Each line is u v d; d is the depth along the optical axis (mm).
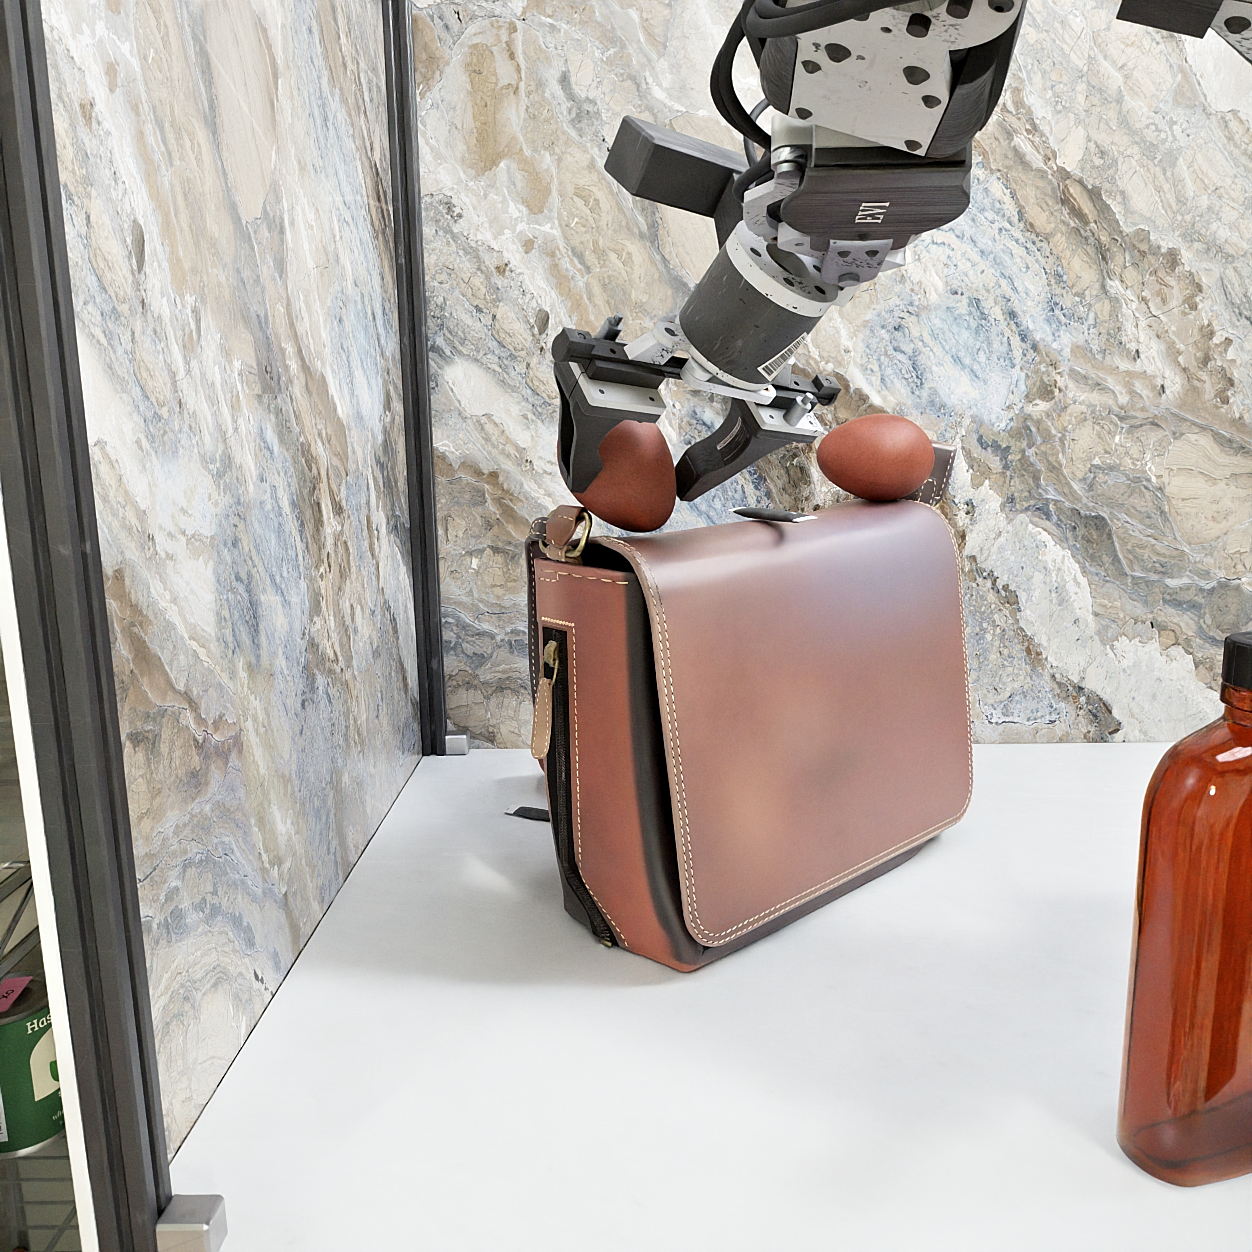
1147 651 960
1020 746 970
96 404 402
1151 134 876
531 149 885
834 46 297
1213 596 949
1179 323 905
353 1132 472
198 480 493
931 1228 412
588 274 904
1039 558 945
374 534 808
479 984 590
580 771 627
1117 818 804
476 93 878
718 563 595
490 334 915
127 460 425
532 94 877
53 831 364
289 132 624
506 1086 502
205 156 504
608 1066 516
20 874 416
